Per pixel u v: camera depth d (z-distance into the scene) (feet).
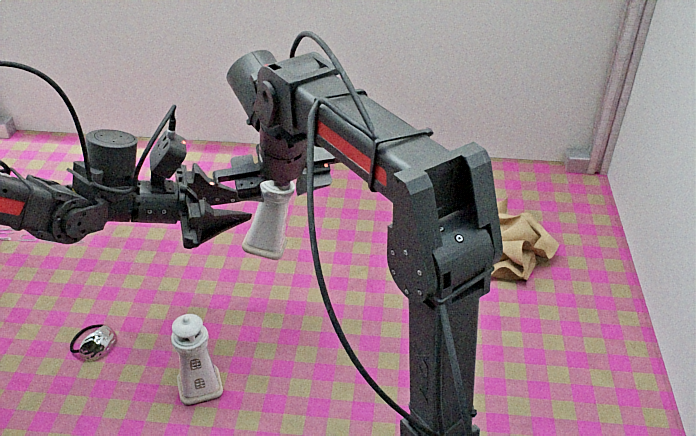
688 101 3.359
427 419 2.334
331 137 2.185
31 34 4.561
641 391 3.319
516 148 4.738
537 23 4.179
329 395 3.297
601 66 4.309
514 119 4.601
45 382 3.350
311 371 3.404
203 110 4.796
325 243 4.121
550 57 4.306
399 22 4.261
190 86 4.688
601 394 3.305
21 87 4.826
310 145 2.090
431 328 2.087
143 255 4.037
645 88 3.993
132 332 3.591
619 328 3.621
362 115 1.984
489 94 4.505
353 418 3.200
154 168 2.893
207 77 4.632
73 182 2.917
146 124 4.916
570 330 3.609
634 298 3.785
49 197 2.672
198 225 2.994
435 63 4.407
